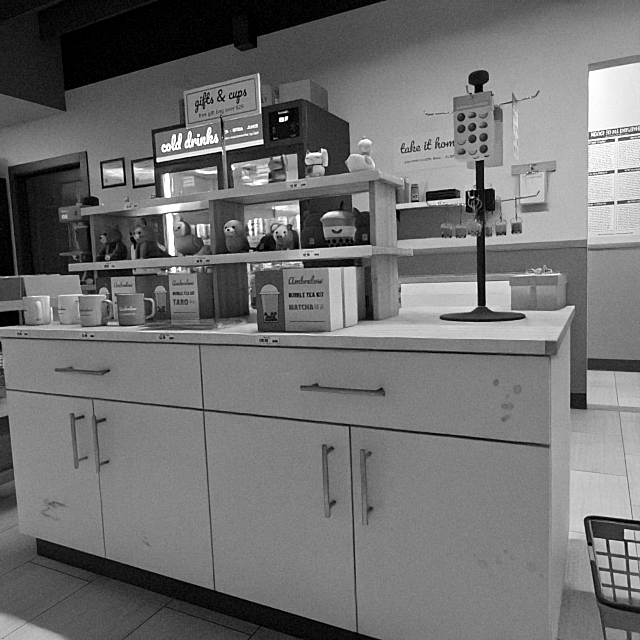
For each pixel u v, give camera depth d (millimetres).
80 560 1769
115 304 1915
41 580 1715
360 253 1394
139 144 4890
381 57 3785
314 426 1262
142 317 1648
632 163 4308
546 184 3385
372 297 1487
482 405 1077
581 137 3270
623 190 4355
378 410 1183
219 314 1736
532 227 3448
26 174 5710
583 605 1479
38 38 5009
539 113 3362
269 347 1297
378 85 3816
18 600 1612
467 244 3646
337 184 1516
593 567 1253
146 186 4894
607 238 4442
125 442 1560
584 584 1574
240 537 1399
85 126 5179
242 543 1398
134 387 1520
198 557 1474
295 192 1636
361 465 1166
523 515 1062
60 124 5334
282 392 1293
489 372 1064
